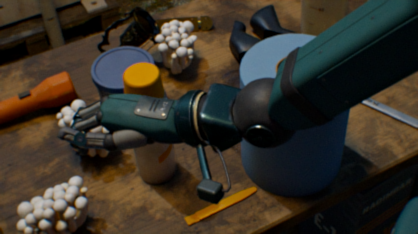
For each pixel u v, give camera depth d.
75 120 0.699
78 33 2.671
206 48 1.196
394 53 0.502
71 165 0.989
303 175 0.886
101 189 0.951
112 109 0.666
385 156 0.974
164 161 0.921
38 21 2.523
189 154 0.996
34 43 2.498
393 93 1.080
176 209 0.916
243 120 0.612
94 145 0.675
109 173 0.974
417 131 1.011
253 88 0.615
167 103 0.668
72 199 0.840
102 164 0.988
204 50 1.192
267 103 0.600
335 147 0.875
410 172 1.199
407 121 1.020
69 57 1.194
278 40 0.898
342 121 0.848
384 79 0.524
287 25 1.239
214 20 1.262
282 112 0.587
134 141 0.666
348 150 0.987
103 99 0.684
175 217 0.906
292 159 0.861
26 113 1.060
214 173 0.964
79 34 2.662
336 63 0.527
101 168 0.982
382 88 0.534
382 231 1.304
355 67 0.523
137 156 0.920
